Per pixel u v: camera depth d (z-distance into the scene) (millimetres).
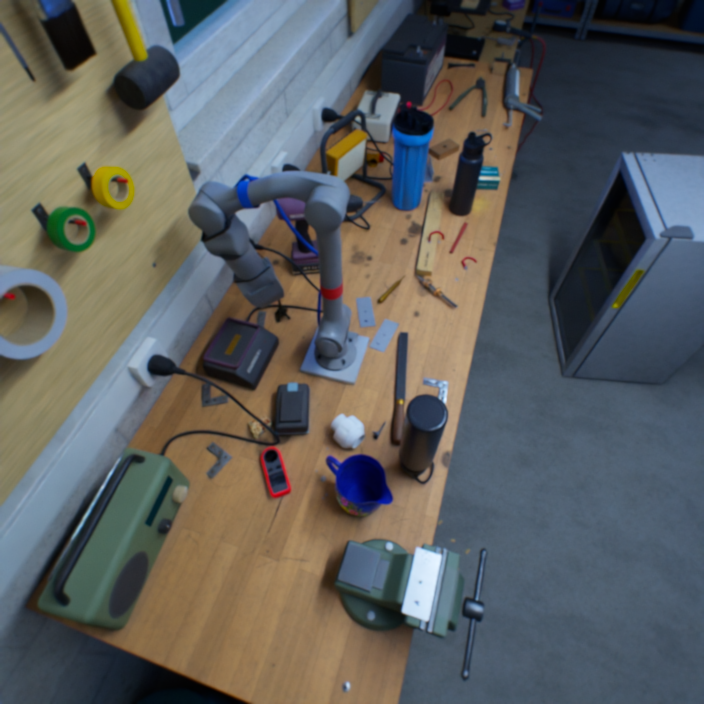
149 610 855
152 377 964
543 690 1508
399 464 1013
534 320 2384
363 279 1328
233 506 963
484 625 1613
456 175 1389
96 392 862
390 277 1332
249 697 781
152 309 976
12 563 756
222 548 916
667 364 2019
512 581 1691
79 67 659
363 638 829
